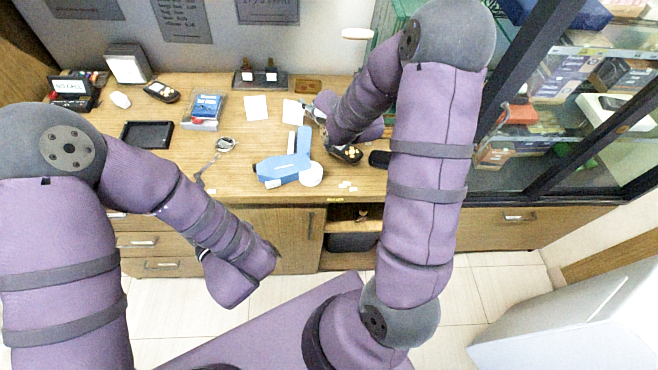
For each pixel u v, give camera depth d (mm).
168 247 1174
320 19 970
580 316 900
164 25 958
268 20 962
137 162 333
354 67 1129
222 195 840
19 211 251
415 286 365
